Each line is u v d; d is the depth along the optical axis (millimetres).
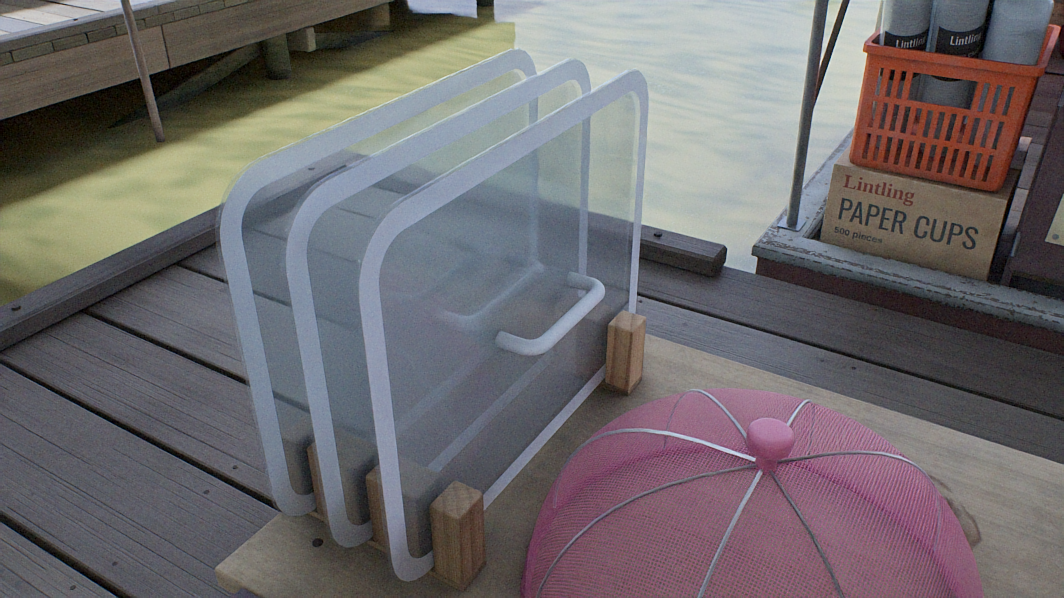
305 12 4619
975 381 1557
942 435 752
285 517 670
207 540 1237
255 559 634
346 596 606
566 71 710
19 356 1630
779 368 1593
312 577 620
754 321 1725
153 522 1266
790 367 1596
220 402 1511
